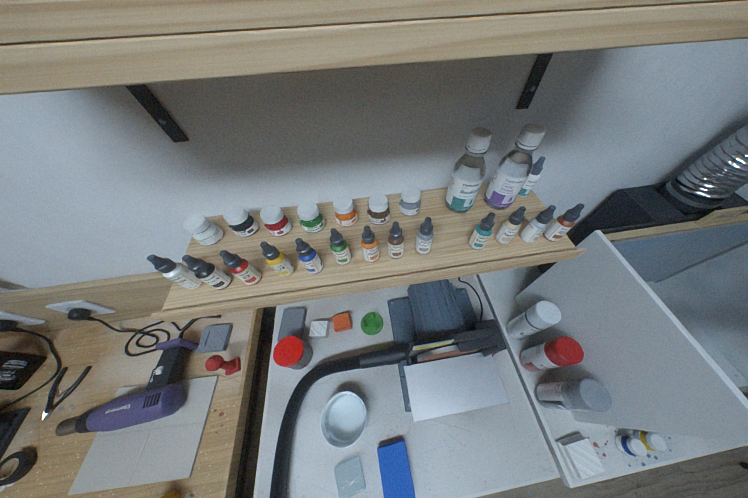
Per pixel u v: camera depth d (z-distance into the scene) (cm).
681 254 63.8
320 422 53.7
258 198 43.4
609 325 48.9
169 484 49.3
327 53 11.6
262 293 35.3
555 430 61.4
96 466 50.4
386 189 46.7
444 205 45.4
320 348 68.1
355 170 41.7
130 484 48.8
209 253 39.6
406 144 39.1
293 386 62.7
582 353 53.8
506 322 77.6
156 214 42.7
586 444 57.1
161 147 33.1
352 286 34.6
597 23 12.4
